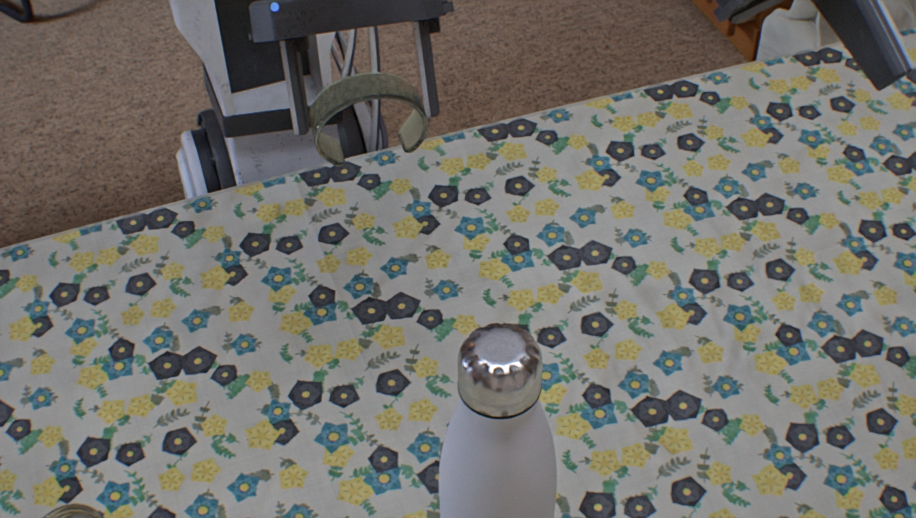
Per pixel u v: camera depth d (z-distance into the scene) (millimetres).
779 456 921
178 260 1074
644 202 1108
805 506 889
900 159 1141
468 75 2348
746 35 2338
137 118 2291
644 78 2332
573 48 2398
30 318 1032
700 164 1140
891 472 906
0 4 2540
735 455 923
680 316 1018
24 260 1078
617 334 1007
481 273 1055
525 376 659
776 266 1052
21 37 2485
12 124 2294
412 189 1126
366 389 975
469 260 1066
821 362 980
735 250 1066
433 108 782
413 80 2341
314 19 749
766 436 934
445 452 727
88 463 931
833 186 1117
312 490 913
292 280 1055
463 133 1176
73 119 2297
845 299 1025
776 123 1178
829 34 2117
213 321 1026
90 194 2155
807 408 950
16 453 937
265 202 1119
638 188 1120
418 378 982
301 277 1057
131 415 962
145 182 2172
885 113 1186
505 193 1120
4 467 928
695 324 1011
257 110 1167
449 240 1082
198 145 1209
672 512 891
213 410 964
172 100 2323
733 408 953
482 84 2329
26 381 986
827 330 1003
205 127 1204
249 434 948
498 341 669
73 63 2415
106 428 953
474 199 1115
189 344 1010
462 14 2480
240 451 937
